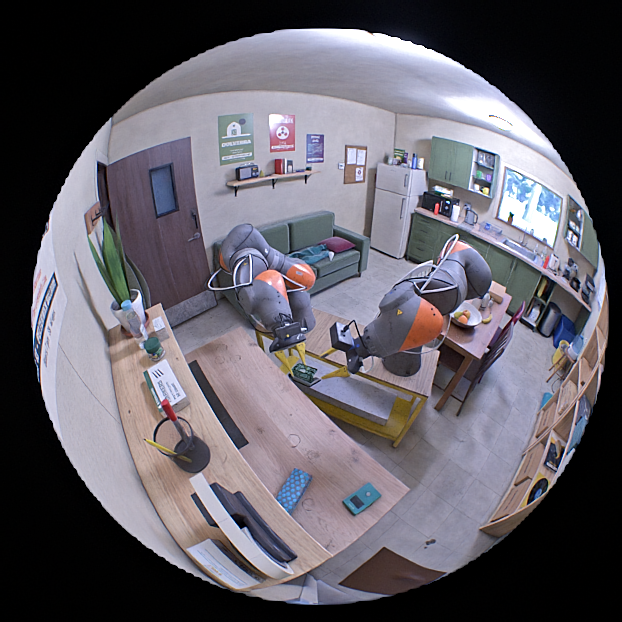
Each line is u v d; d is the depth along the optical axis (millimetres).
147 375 520
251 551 201
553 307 2379
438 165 3054
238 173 2299
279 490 752
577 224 1717
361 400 1751
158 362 593
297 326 744
